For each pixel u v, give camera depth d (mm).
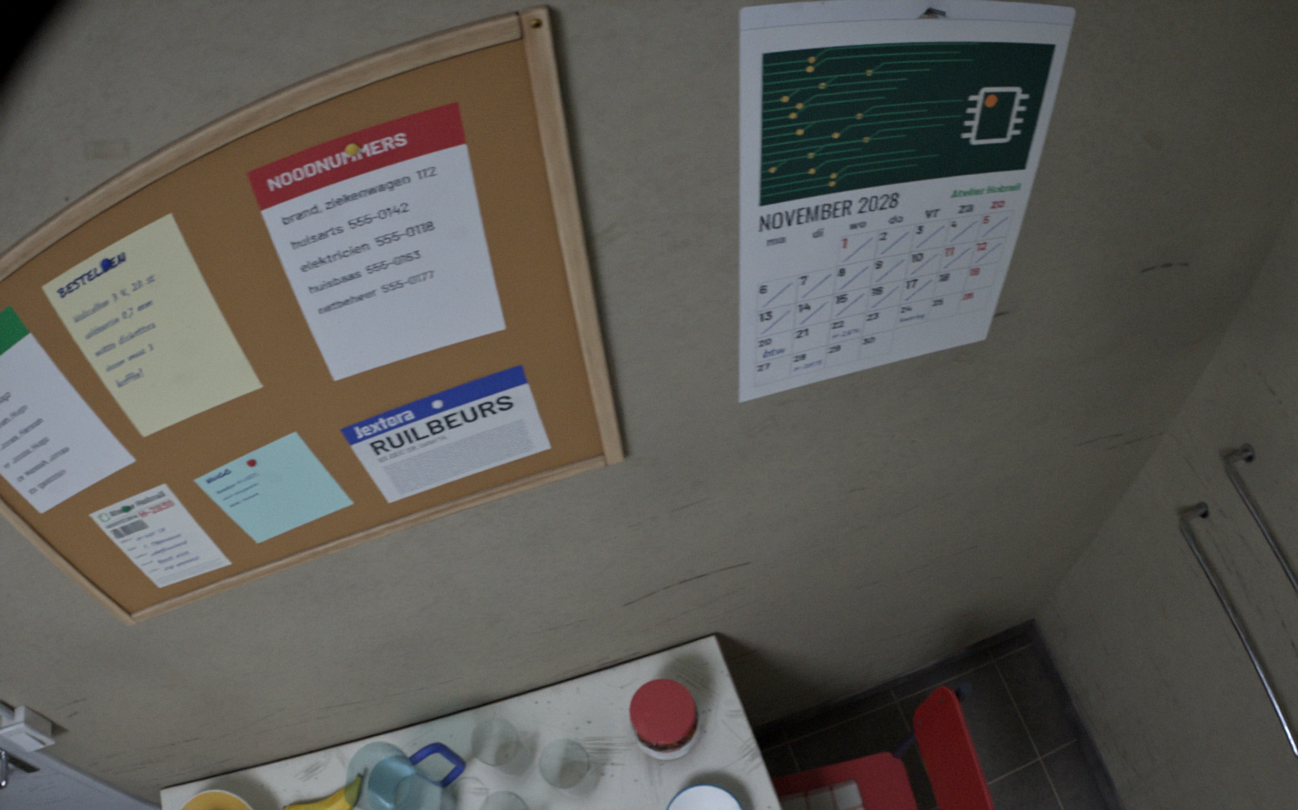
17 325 363
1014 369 915
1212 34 512
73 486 510
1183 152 654
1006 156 606
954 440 1012
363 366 565
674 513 929
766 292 669
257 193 402
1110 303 859
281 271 462
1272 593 1068
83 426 470
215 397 521
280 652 877
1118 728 1662
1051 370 946
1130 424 1177
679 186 547
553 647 1119
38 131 274
